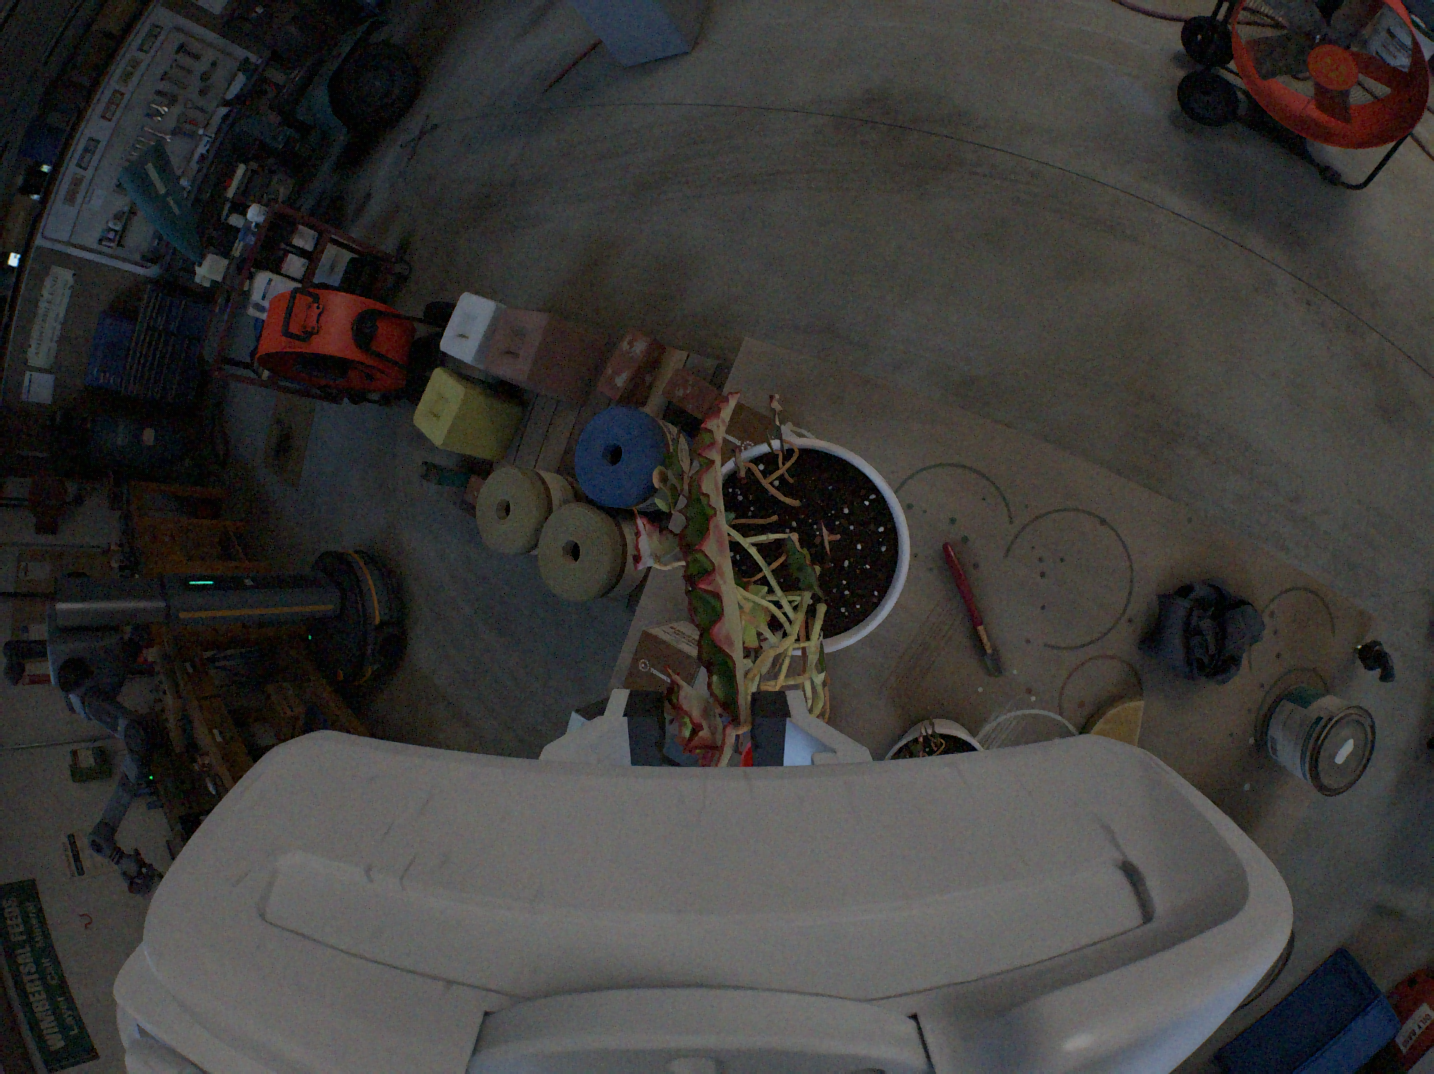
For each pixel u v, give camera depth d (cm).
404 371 179.6
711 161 159.9
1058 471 57.5
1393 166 69.1
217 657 206.6
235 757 131.4
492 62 216.1
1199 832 6.3
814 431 68.2
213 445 326.5
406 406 208.7
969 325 130.1
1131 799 8.0
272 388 172.9
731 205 156.2
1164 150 107.7
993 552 59.9
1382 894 66.1
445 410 142.7
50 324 186.5
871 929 6.3
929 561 62.6
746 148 155.5
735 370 72.4
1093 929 5.6
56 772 87.5
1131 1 105.4
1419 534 76.5
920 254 135.0
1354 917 69.8
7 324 140.5
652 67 173.0
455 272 203.1
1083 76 115.6
